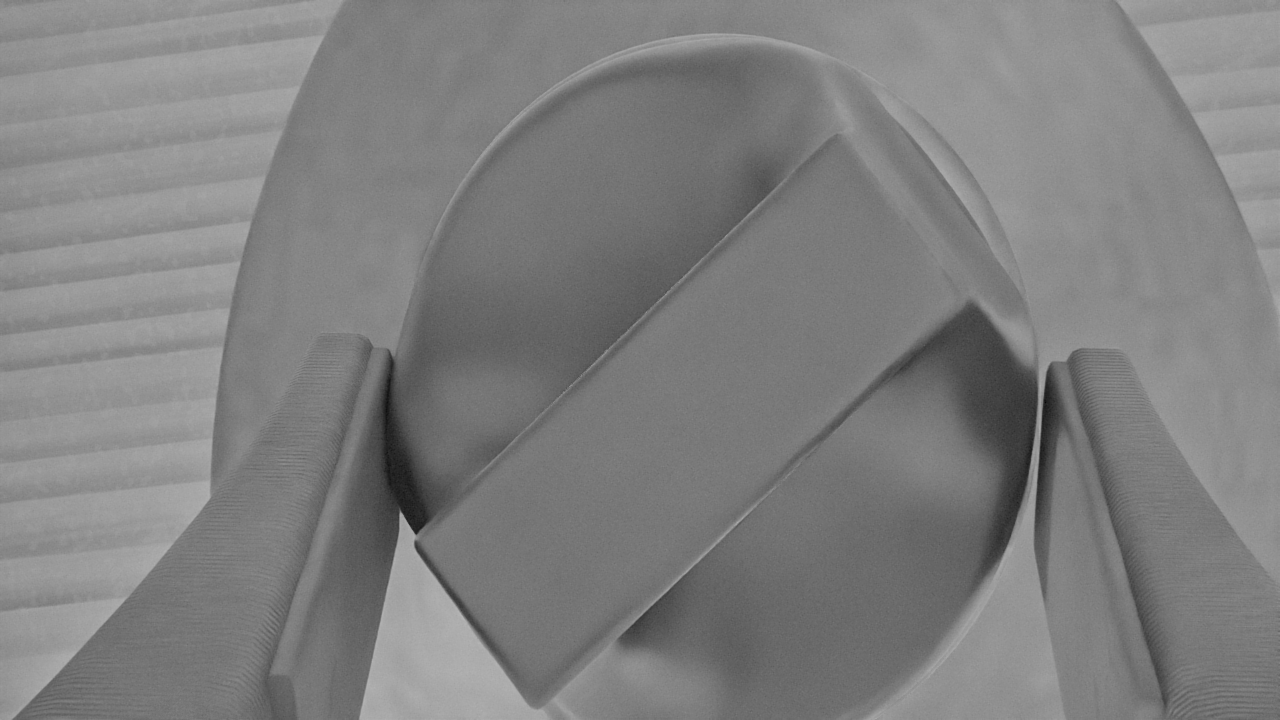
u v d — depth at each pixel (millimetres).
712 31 152
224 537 114
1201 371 156
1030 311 138
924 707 152
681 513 107
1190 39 298
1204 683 103
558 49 154
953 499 129
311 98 162
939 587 130
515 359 130
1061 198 153
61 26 309
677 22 153
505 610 107
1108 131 155
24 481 310
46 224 309
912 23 153
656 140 130
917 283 106
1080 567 120
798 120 124
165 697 102
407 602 156
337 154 160
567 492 107
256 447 122
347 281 157
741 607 129
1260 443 159
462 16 158
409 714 159
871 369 106
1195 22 298
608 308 130
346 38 162
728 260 106
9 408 310
